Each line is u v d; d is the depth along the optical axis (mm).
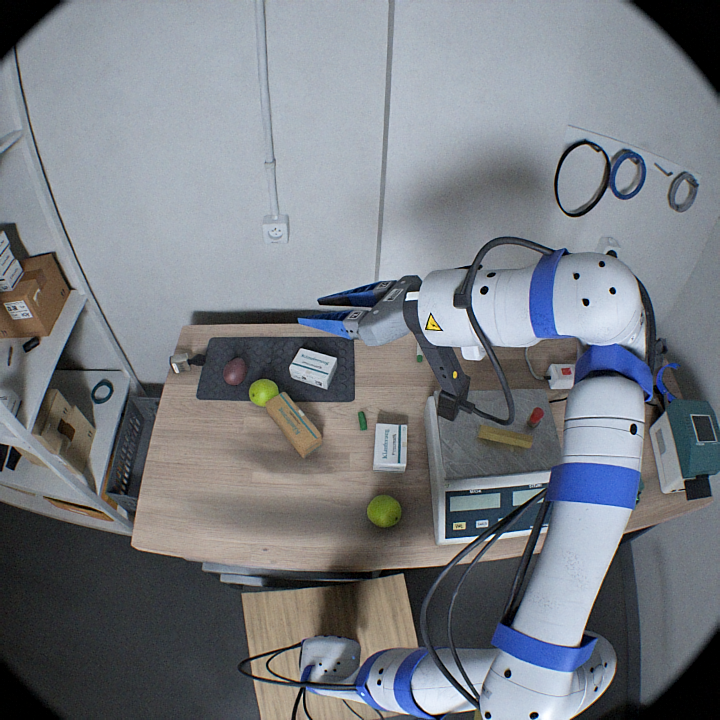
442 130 771
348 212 1077
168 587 1472
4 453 1289
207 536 828
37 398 946
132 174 938
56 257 1126
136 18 587
